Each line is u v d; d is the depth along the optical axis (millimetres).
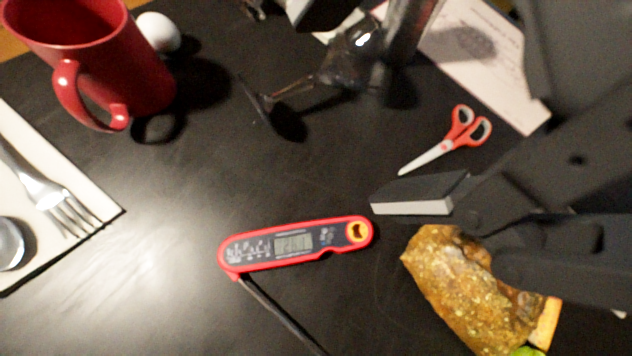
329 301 261
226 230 259
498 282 236
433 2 307
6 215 212
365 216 306
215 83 315
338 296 265
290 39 374
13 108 245
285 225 259
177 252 240
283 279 257
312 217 288
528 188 50
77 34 239
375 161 339
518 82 495
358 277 278
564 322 330
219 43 338
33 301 202
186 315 225
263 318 240
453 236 258
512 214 60
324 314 256
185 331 221
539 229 74
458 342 283
